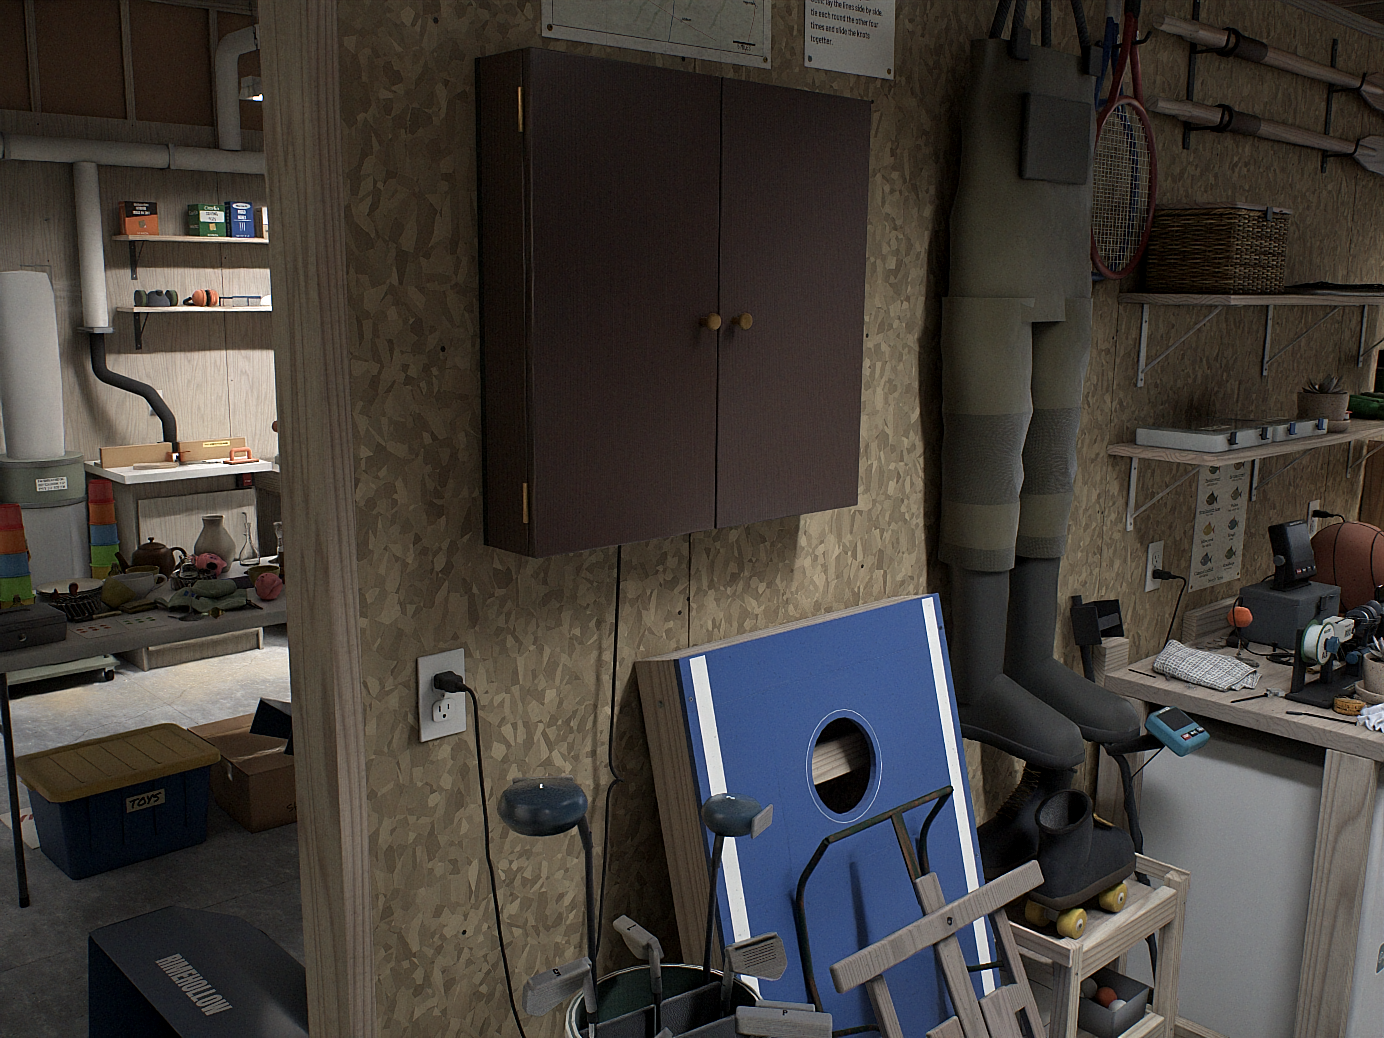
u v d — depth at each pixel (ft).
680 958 6.759
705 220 5.605
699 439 5.772
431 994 5.686
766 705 6.318
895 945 5.962
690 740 5.983
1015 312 7.193
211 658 19.456
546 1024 6.180
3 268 18.164
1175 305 9.361
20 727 16.364
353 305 4.953
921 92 7.066
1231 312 9.989
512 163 5.044
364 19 4.811
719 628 6.595
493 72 5.065
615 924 5.196
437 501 5.340
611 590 6.060
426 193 5.096
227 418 20.719
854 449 6.516
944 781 7.165
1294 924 8.580
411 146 5.021
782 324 6.028
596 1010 4.788
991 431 7.260
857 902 6.597
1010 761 8.717
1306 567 10.051
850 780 7.533
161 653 18.975
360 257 4.944
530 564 5.715
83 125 18.603
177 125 19.508
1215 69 9.270
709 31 5.961
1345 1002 8.219
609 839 6.285
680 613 6.389
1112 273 8.224
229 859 12.722
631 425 5.489
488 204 5.196
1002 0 7.126
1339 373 11.634
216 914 8.333
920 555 7.678
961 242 7.052
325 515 5.004
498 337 5.255
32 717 16.743
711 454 5.836
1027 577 7.900
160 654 18.967
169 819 12.744
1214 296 8.280
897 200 7.060
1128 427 9.149
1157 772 9.199
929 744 7.113
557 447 5.238
